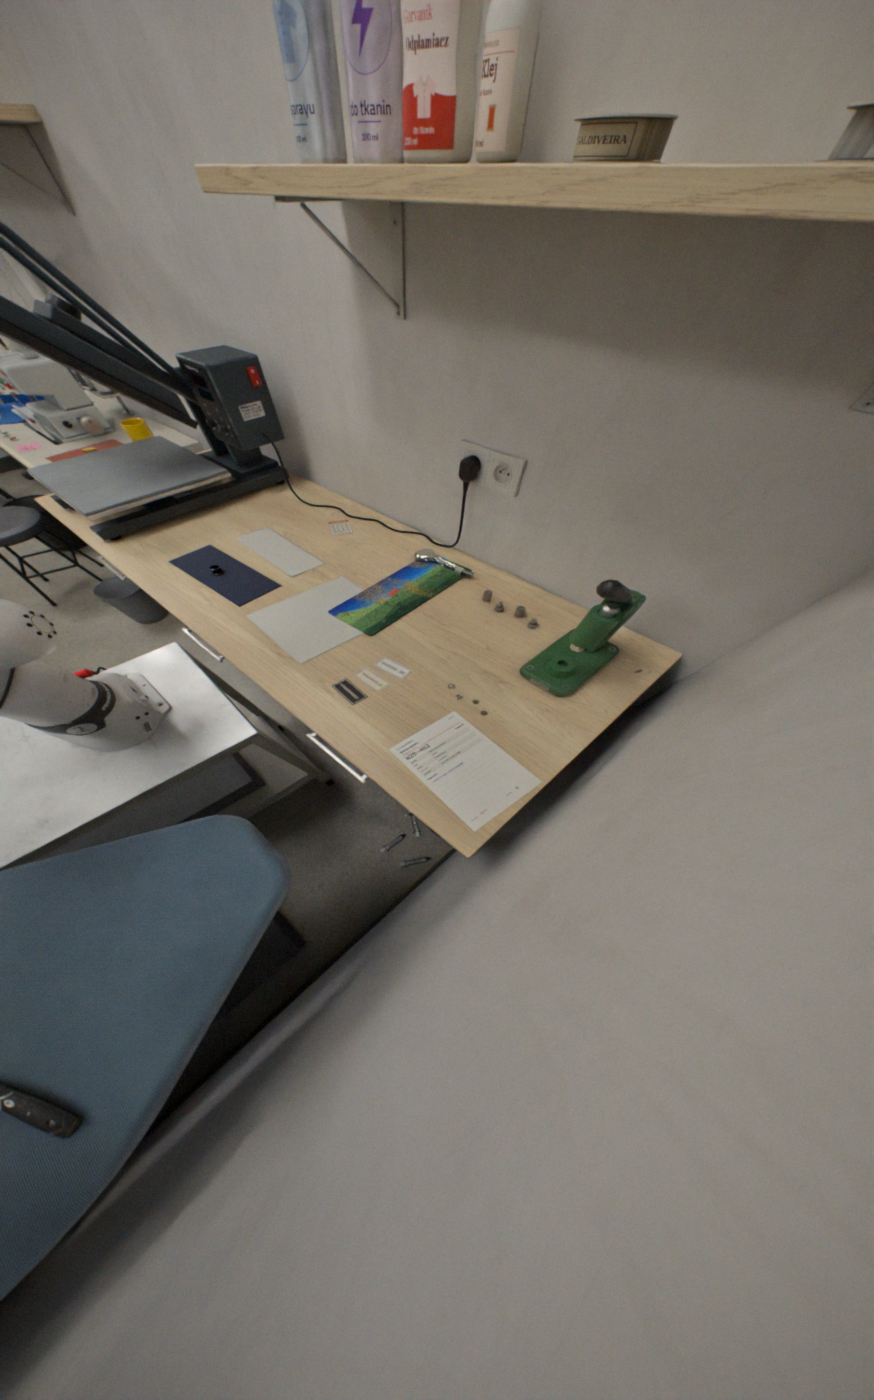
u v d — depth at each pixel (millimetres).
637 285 419
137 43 558
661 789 357
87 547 2182
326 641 762
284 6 358
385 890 1148
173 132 624
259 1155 312
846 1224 78
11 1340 361
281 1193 240
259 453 1099
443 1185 157
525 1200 128
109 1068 348
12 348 1663
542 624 793
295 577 882
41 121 781
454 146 354
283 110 505
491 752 618
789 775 227
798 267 346
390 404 757
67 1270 419
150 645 1735
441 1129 185
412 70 327
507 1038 208
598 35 323
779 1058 110
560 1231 113
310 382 854
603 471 591
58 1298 366
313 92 398
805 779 212
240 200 638
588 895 282
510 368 565
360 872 1177
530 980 241
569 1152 131
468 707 670
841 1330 69
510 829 768
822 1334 70
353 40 351
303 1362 136
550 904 317
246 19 460
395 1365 115
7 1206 302
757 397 424
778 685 367
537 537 772
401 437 804
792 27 274
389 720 654
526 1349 97
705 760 340
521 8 258
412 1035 296
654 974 171
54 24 615
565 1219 115
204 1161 397
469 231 476
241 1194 277
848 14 260
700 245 371
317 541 968
